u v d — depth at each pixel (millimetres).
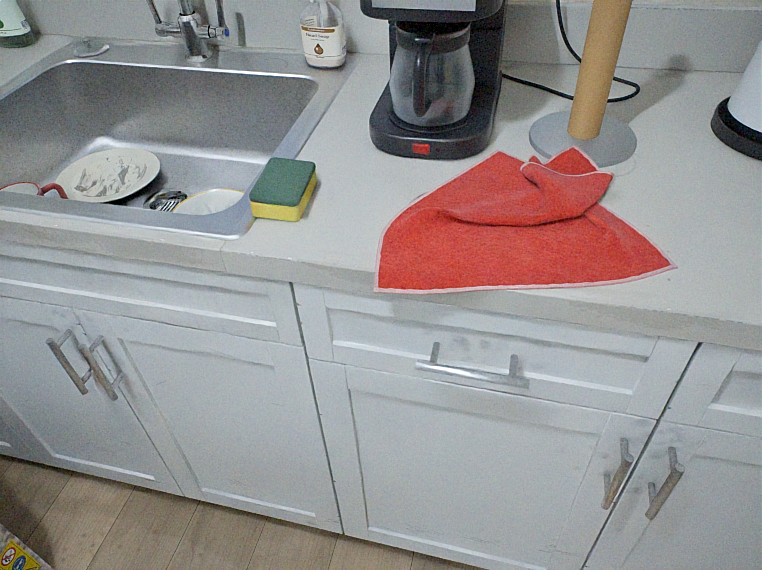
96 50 1151
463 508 1028
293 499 1188
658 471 791
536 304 626
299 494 1164
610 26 707
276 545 1331
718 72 974
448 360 749
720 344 601
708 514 847
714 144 813
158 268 758
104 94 1174
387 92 901
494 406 783
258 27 1121
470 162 810
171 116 1167
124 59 1130
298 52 1124
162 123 1184
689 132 840
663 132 844
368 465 1006
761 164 772
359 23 1066
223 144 1178
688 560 953
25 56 1168
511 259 655
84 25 1215
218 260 707
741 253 648
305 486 1131
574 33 987
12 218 762
